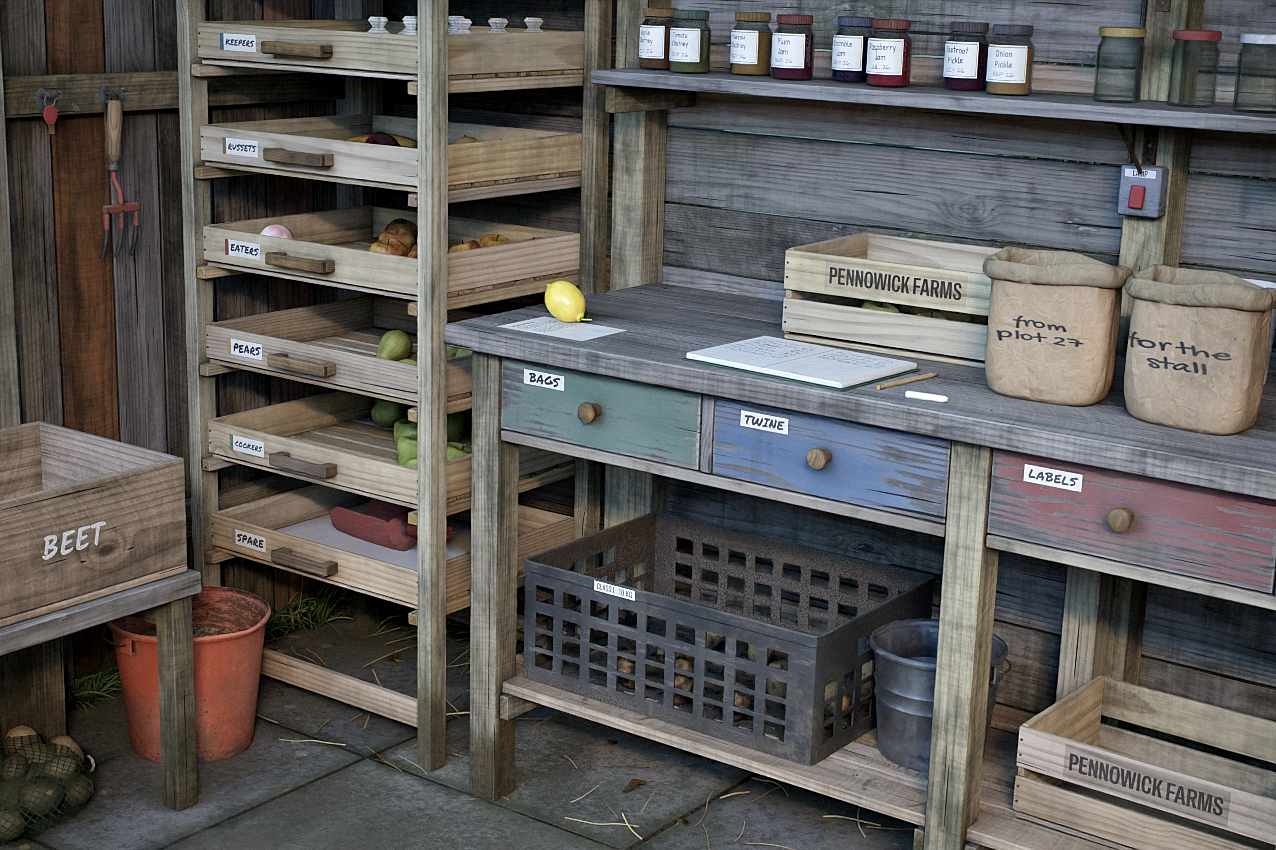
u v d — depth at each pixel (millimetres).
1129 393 2607
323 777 3438
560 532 3730
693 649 3089
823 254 3042
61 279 3518
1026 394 2709
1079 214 3134
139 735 3474
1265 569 2438
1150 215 2949
